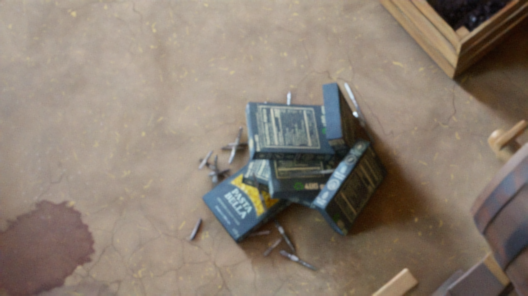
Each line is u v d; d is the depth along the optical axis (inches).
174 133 75.60
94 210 73.06
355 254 71.83
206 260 71.57
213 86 77.24
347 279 71.07
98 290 70.63
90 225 72.59
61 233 72.33
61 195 73.52
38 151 74.93
